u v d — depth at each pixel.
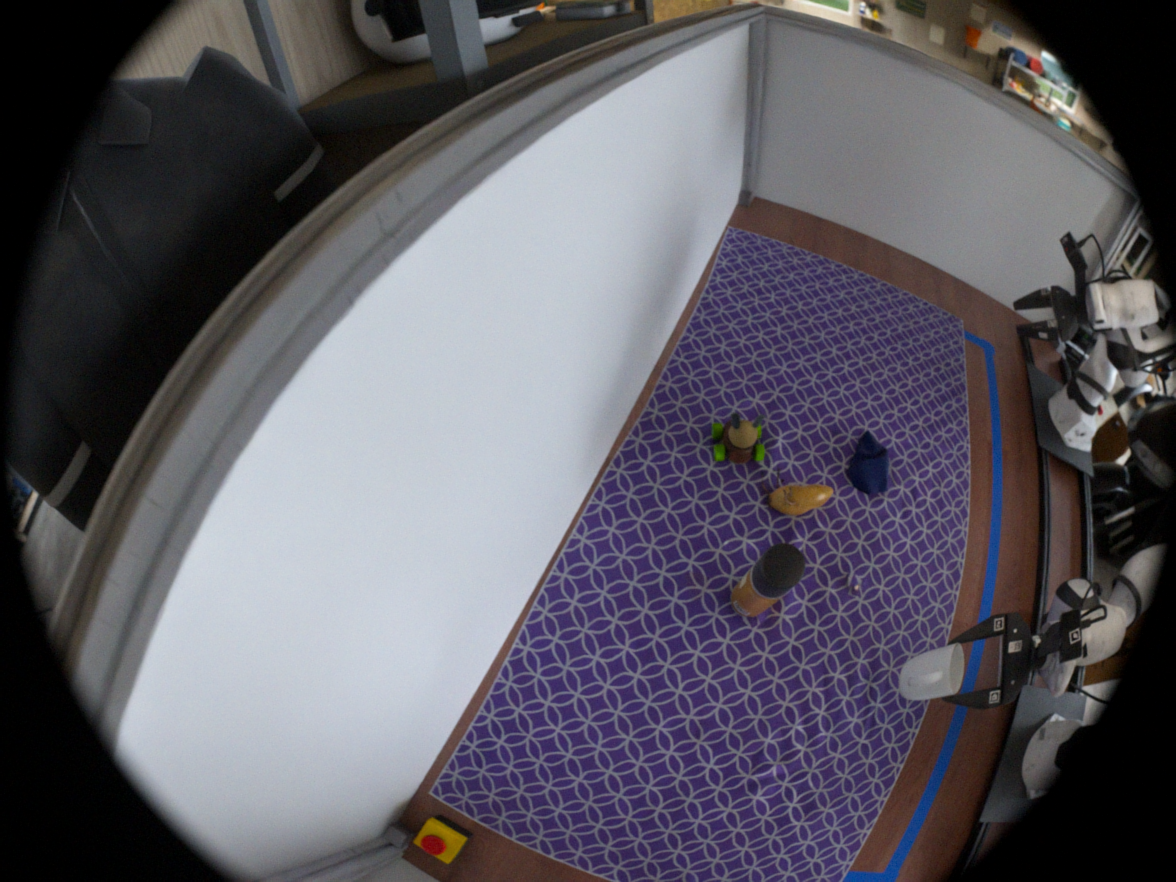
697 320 1.045
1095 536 1.256
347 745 0.351
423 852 0.472
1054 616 0.386
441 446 0.394
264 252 0.443
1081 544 0.589
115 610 0.096
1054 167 0.585
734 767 0.552
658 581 0.748
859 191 1.108
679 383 0.956
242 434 0.165
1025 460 0.751
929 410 0.862
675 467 0.858
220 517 0.193
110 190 0.194
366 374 0.285
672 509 0.815
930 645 0.597
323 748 0.311
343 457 0.286
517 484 0.564
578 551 0.789
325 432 0.264
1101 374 0.556
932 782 0.435
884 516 0.753
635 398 0.930
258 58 0.357
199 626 0.179
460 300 0.351
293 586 0.262
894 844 0.380
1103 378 0.551
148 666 0.134
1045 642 0.324
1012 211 0.793
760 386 0.936
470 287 0.356
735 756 0.563
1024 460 0.752
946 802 0.397
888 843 0.386
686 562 0.760
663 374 0.971
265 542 0.231
